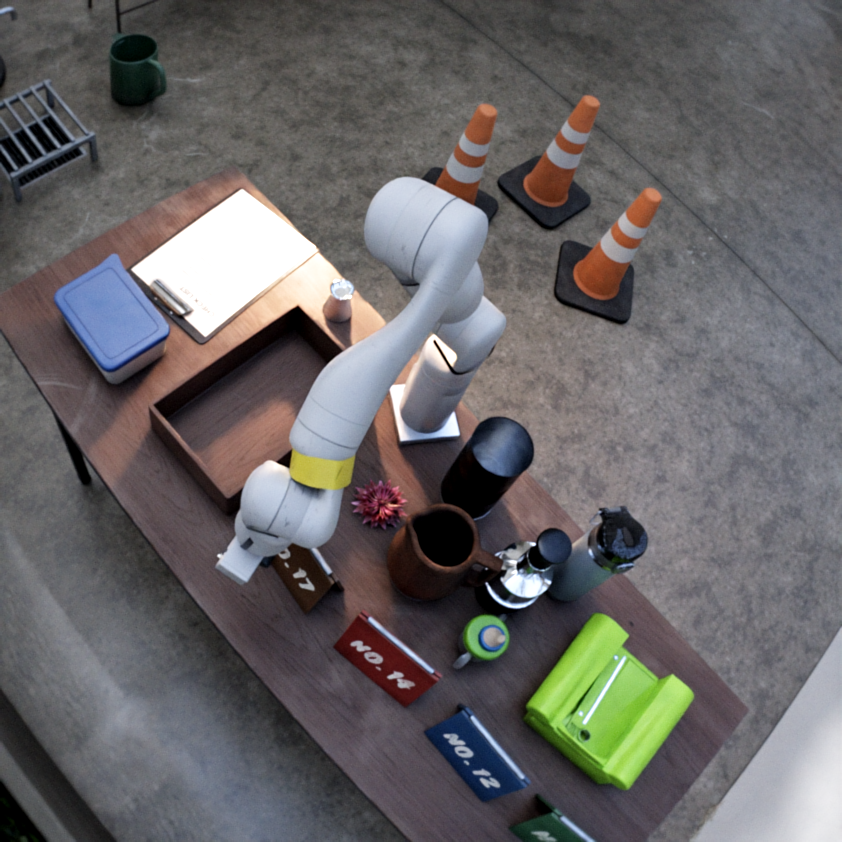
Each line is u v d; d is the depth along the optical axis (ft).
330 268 5.110
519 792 3.883
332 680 3.953
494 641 3.916
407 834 3.661
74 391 4.322
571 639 4.347
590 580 4.025
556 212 8.933
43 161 7.310
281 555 4.030
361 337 4.926
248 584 4.081
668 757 4.136
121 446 4.249
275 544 2.945
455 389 4.206
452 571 3.781
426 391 4.278
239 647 3.918
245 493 2.668
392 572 4.063
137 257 4.819
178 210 5.053
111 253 4.789
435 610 4.253
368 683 3.989
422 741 3.908
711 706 4.333
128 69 7.883
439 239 2.406
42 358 4.361
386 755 3.833
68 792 4.898
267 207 5.211
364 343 2.577
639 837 3.883
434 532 4.284
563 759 4.015
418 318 2.494
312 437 2.598
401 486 4.540
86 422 4.259
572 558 4.063
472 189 8.159
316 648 4.012
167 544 4.070
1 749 4.102
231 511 4.190
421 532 4.285
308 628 4.050
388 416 4.723
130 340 4.263
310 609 4.014
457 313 3.171
